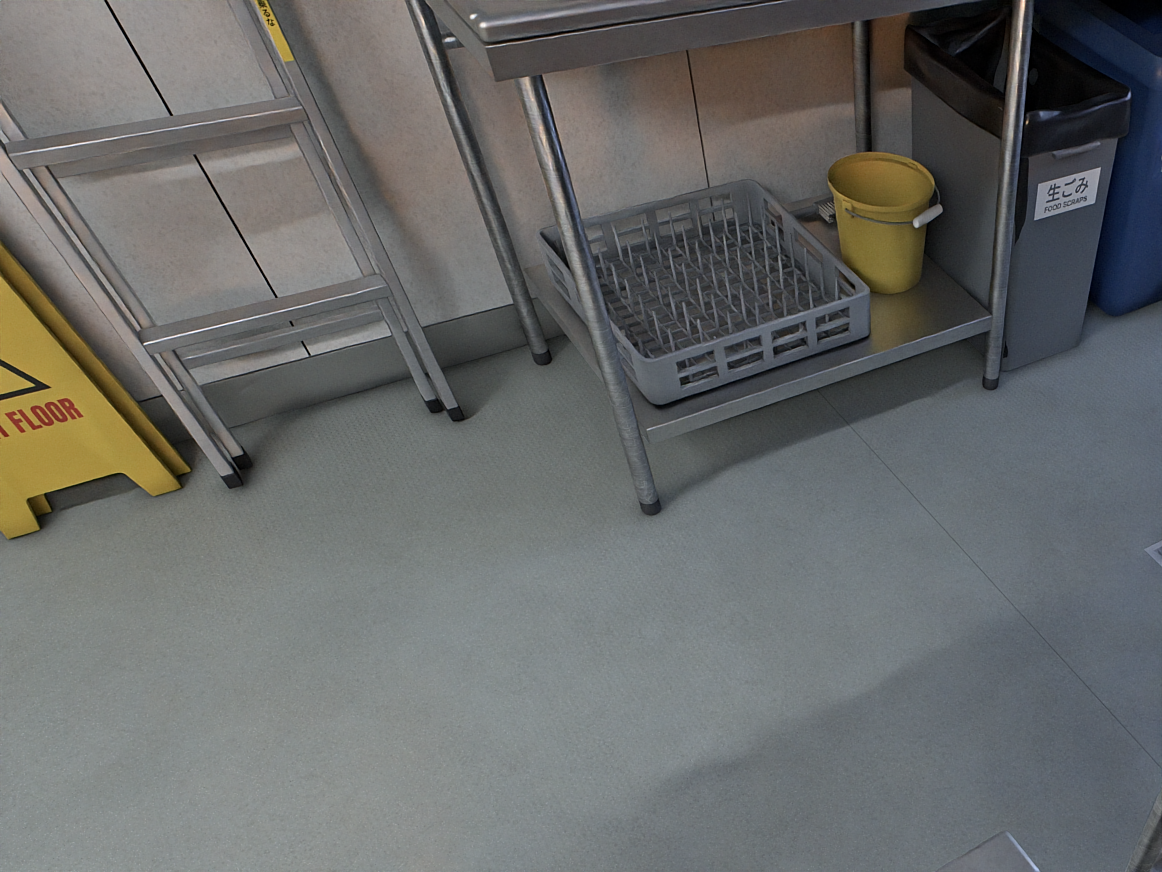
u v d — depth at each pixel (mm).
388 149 1799
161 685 1631
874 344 2026
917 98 2108
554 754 1640
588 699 1707
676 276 2036
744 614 1850
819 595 1896
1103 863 1639
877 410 2219
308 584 1778
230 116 1534
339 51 1660
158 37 1521
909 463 2132
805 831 1612
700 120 2090
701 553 1923
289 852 1496
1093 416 2291
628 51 1310
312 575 1790
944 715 1771
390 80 1729
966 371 2333
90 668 1634
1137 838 1673
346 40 1656
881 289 2115
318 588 1775
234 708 1622
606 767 1637
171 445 1857
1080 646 1897
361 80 1705
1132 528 2096
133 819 1498
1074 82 2037
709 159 2160
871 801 1656
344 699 1654
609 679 1735
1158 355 2453
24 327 1600
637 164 2077
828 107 2237
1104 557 2038
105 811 1500
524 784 1603
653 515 1965
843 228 2030
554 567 1863
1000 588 1958
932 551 1994
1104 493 2148
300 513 1868
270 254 1806
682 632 1810
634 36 1302
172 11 1510
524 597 1815
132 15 1488
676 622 1822
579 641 1774
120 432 1758
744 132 2164
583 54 1282
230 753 1576
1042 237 2103
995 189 2037
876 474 2102
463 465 1984
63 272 1651
